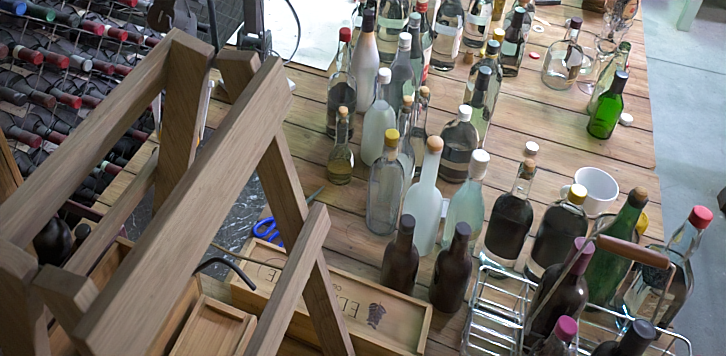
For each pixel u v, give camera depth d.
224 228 1.304
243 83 0.723
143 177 0.897
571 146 1.485
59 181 0.608
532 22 1.813
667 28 3.260
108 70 1.615
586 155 1.460
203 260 1.242
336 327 0.959
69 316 0.491
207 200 0.591
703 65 3.006
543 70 1.656
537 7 1.973
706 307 2.002
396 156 1.174
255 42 1.570
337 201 1.358
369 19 1.436
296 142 1.504
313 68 1.735
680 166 2.487
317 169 1.434
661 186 2.406
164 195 0.954
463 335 1.102
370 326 1.039
